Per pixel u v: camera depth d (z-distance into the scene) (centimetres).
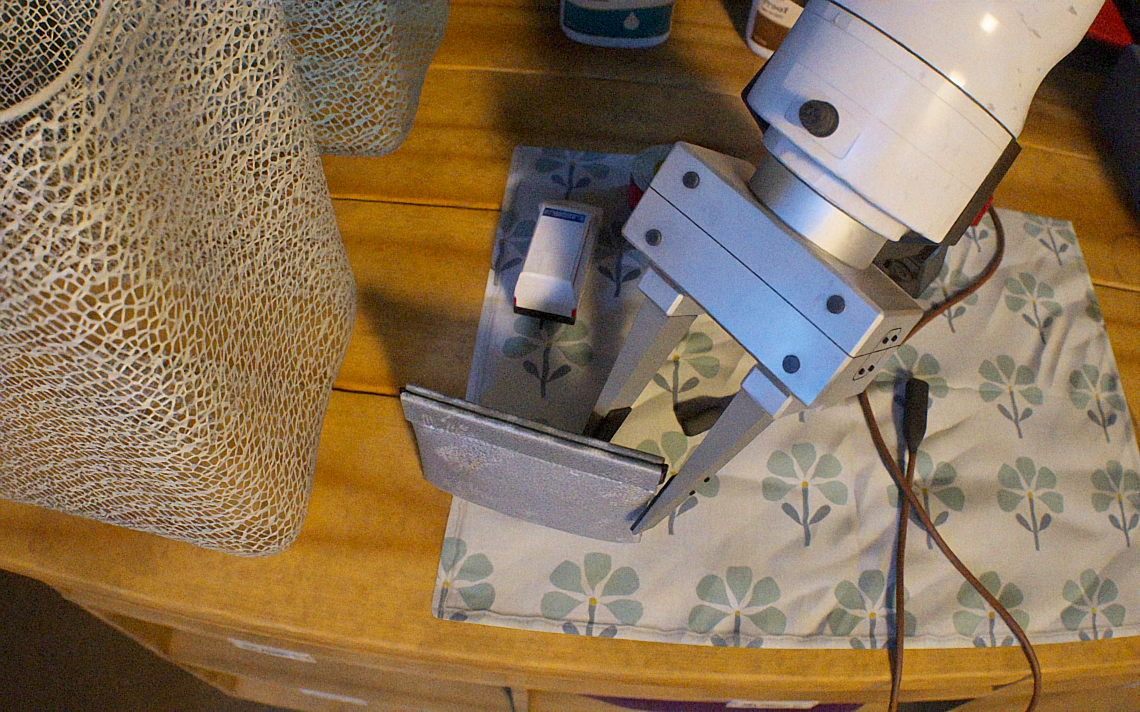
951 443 42.2
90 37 16.0
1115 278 49.9
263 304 44.7
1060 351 46.0
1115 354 46.3
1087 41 207.1
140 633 67.2
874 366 29.8
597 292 46.3
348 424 41.0
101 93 49.6
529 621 36.1
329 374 39.8
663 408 42.5
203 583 35.8
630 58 58.0
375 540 37.8
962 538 39.1
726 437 31.0
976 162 24.4
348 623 35.5
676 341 34.3
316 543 37.5
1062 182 54.8
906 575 38.0
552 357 43.8
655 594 37.1
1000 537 39.2
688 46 59.3
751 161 52.9
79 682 105.9
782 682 35.6
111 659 108.8
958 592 37.5
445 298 45.6
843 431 42.3
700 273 29.3
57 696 104.0
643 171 48.3
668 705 69.9
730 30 60.9
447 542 37.9
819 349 26.7
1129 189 55.4
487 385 42.7
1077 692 74.6
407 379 42.7
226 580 36.0
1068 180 55.0
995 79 22.9
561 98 55.1
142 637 67.5
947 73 22.7
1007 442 42.4
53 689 104.5
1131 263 50.9
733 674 35.3
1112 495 40.7
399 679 74.1
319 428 39.0
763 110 26.4
